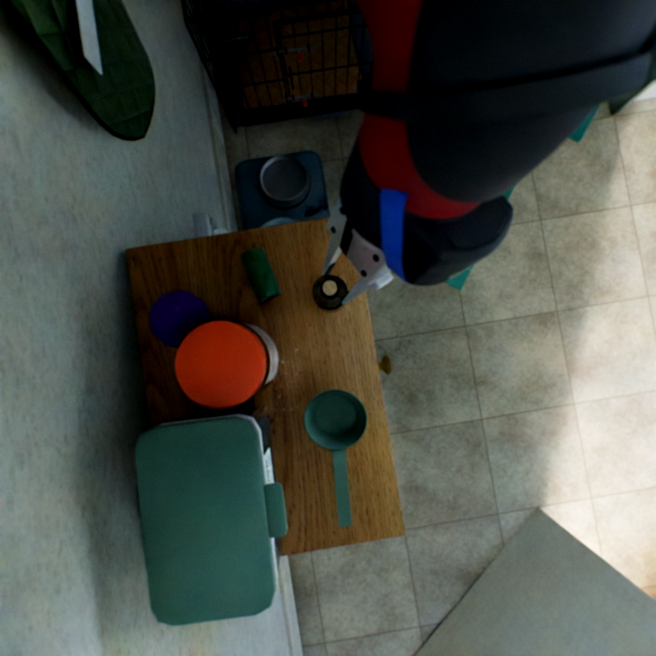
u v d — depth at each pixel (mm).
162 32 941
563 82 139
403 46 165
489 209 245
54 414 387
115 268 548
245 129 1402
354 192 254
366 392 531
